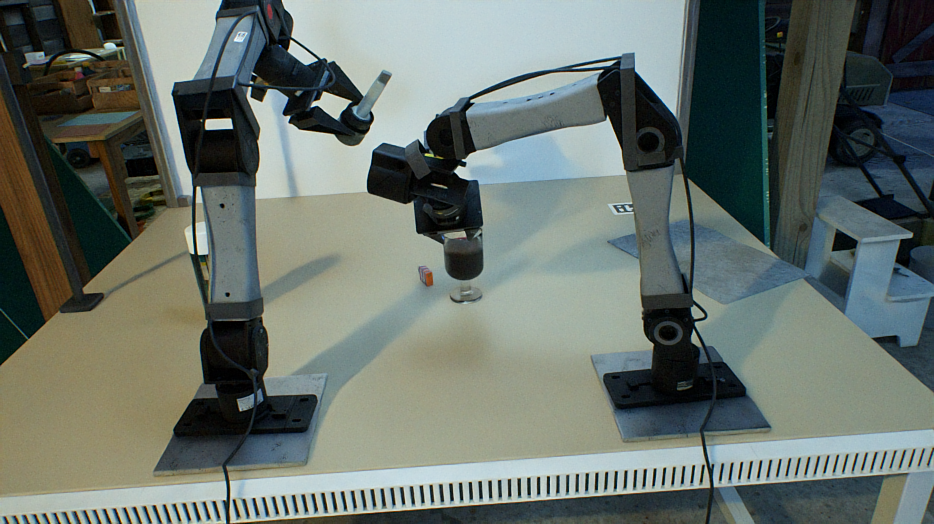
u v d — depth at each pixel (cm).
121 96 354.1
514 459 84.7
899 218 298.4
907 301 239.7
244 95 85.4
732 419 87.6
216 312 86.7
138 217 370.7
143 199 397.7
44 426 95.7
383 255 144.5
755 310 114.6
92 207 304.4
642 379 95.0
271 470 84.8
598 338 109.2
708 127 223.5
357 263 141.4
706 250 137.1
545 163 183.7
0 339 242.9
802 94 220.6
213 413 93.8
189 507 81.7
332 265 141.2
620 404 90.4
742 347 104.5
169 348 113.6
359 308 123.0
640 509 184.2
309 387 99.4
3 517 81.4
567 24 168.0
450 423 91.4
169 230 165.6
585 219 157.3
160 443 90.8
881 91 442.1
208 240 88.0
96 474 85.8
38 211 224.2
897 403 90.1
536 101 79.1
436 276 133.6
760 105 223.3
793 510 181.0
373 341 112.1
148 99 168.4
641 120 75.7
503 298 123.6
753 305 116.2
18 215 224.5
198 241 112.4
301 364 106.9
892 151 271.8
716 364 97.4
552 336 110.5
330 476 83.6
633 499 187.7
